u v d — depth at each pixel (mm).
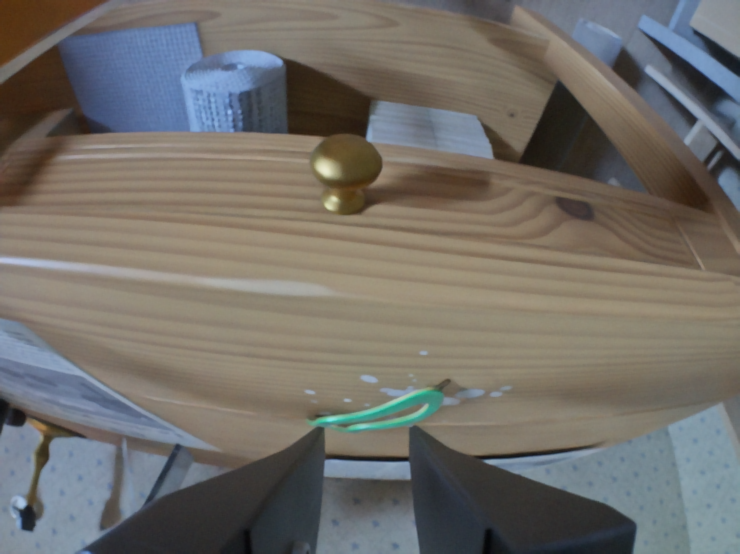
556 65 483
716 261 188
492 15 637
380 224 166
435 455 78
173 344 126
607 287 105
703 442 684
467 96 600
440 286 98
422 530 81
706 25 417
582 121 723
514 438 277
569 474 749
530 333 109
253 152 190
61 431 555
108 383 189
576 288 103
